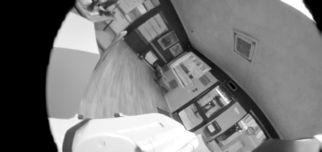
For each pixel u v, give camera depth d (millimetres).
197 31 2855
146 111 1798
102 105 787
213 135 2263
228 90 2736
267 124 1732
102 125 50
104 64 1125
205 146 334
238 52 1742
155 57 3893
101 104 775
